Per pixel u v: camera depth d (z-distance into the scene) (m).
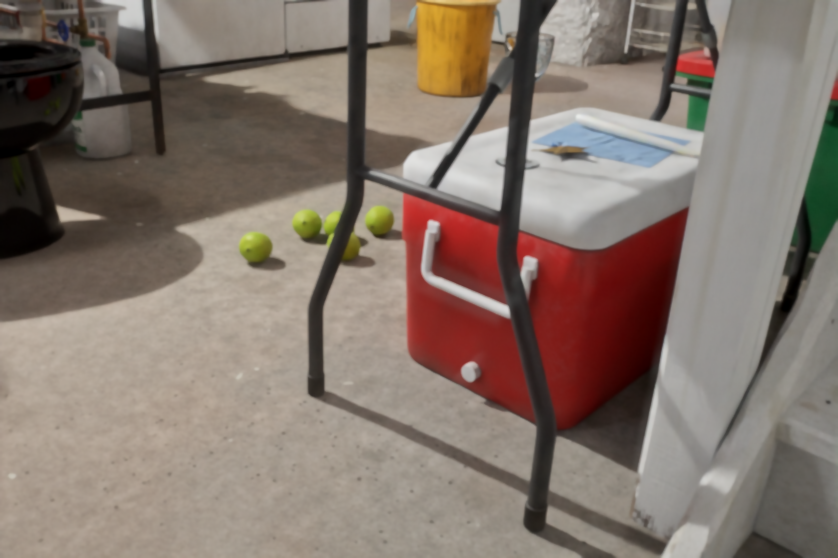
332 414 1.234
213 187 2.139
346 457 1.142
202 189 2.121
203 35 3.415
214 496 1.057
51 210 1.755
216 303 1.545
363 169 1.050
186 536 0.990
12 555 0.949
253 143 2.524
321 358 1.251
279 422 1.210
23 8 2.195
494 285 1.193
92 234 1.819
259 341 1.423
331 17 3.892
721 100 0.817
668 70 1.643
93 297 1.545
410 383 1.323
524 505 1.068
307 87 3.277
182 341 1.411
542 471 0.982
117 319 1.471
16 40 1.743
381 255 1.786
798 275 1.585
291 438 1.176
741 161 0.821
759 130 0.800
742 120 0.808
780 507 1.003
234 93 3.123
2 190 1.630
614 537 1.022
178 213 1.959
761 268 0.842
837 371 1.040
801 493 0.979
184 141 2.510
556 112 3.081
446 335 1.300
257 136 2.597
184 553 0.964
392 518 1.035
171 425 1.191
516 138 0.866
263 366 1.349
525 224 1.114
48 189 1.751
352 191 1.071
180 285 1.608
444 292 1.271
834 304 0.965
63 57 1.616
